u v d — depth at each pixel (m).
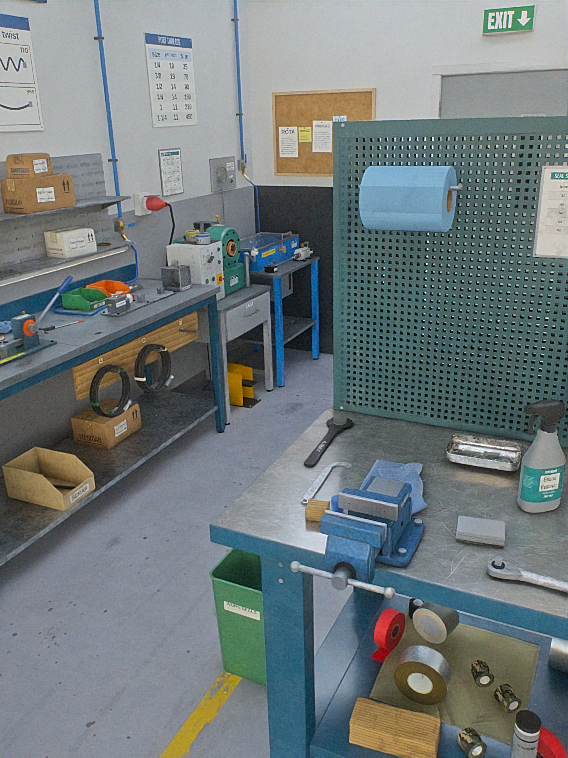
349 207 1.924
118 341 3.087
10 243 3.154
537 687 1.892
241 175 4.995
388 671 1.960
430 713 1.819
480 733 1.756
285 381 4.849
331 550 1.298
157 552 2.974
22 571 2.873
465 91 4.310
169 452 3.864
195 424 3.818
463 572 1.376
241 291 4.313
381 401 2.073
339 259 1.975
